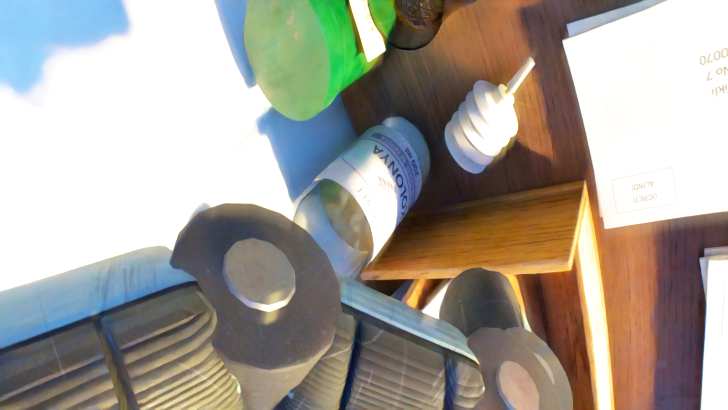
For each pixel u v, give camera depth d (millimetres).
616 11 177
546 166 253
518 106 247
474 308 96
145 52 227
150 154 228
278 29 232
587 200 235
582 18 195
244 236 51
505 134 229
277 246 52
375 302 55
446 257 260
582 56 199
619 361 274
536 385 56
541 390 56
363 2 236
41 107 179
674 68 168
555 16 205
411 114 306
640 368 263
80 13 195
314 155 328
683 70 165
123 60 216
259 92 292
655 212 205
